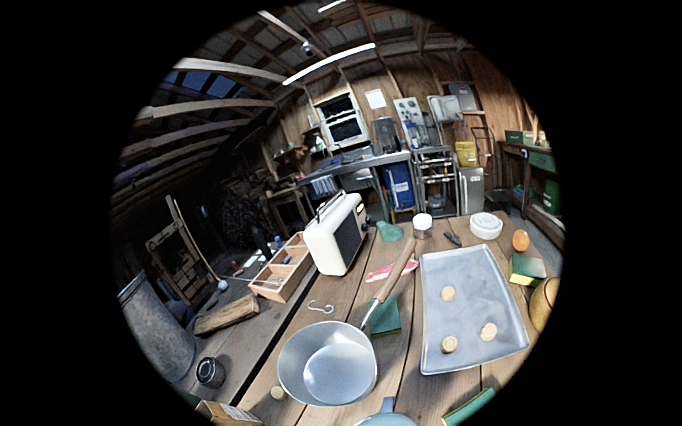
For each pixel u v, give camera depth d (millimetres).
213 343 327
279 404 149
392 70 1345
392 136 1605
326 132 2191
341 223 416
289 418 122
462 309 215
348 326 220
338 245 395
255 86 1601
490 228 311
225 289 602
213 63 521
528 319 99
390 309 277
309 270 575
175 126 1533
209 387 163
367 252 507
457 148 1259
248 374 234
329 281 446
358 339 232
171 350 187
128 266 1243
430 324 227
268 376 211
